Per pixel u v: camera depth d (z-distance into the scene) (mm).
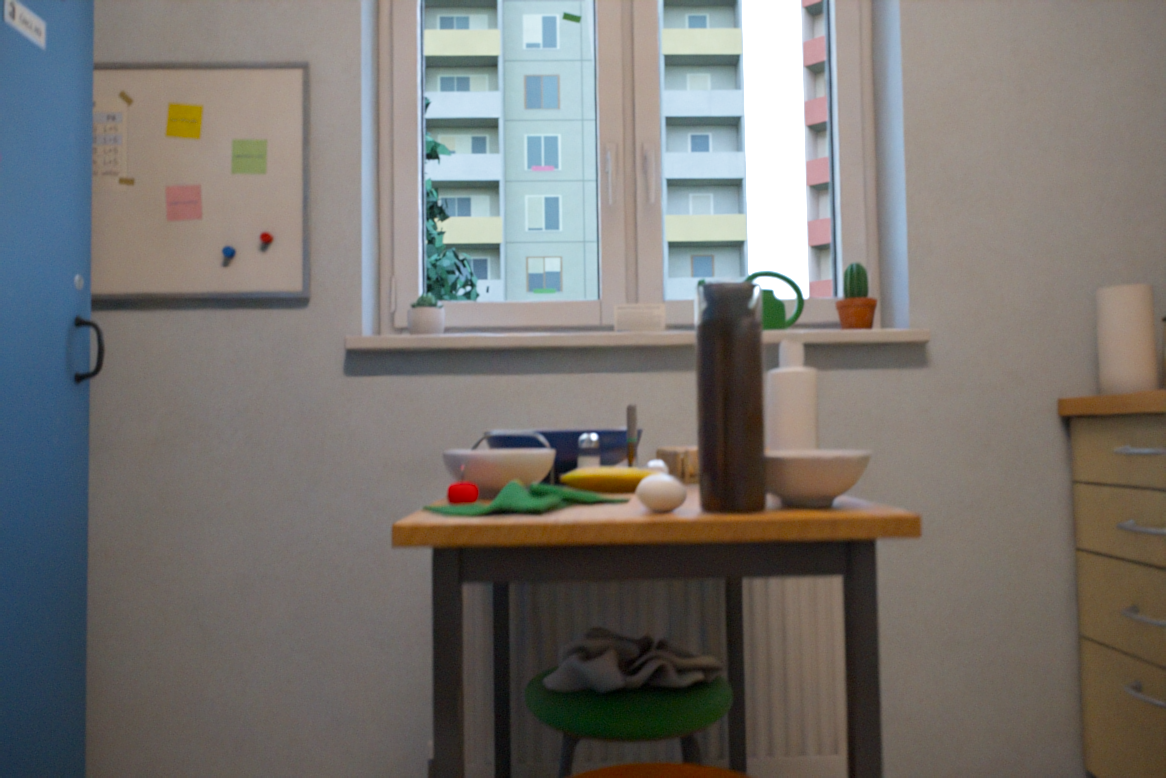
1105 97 1852
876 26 1986
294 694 1756
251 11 1819
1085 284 1832
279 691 1755
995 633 1793
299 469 1777
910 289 1823
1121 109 1851
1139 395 1551
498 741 1559
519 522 849
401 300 1936
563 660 1255
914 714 1782
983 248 1830
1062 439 1815
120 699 1747
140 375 1778
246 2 1819
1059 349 1824
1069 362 1823
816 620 1689
